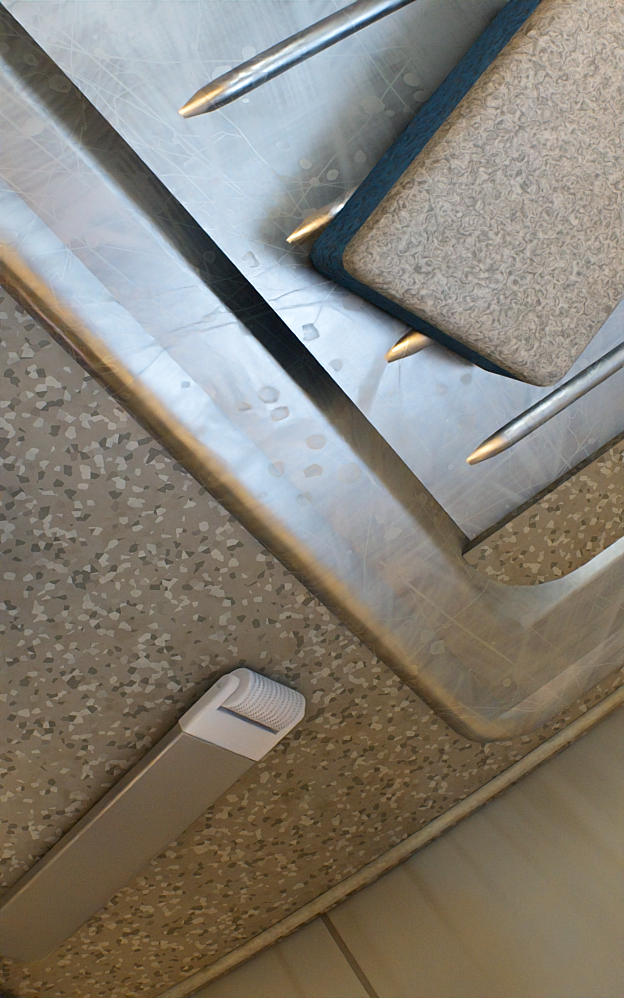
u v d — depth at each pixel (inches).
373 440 10.28
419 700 11.71
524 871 11.58
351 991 11.29
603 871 10.97
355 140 9.12
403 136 8.83
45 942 10.93
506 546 11.29
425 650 11.25
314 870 12.23
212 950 12.21
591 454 11.41
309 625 10.77
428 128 8.42
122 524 9.61
